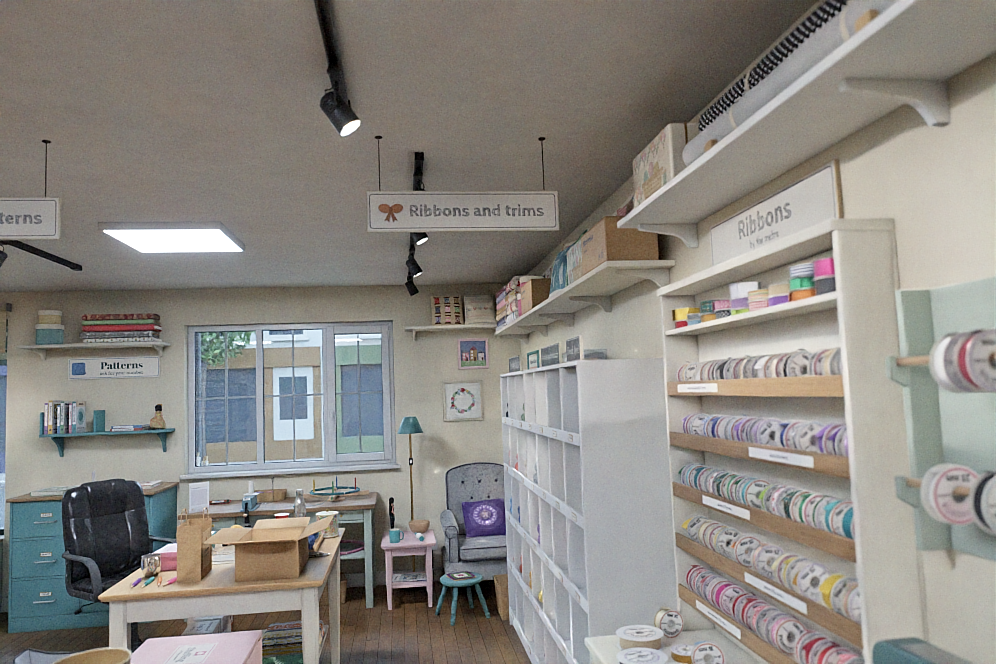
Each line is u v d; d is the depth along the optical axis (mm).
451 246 4611
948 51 1238
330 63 1951
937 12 1103
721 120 1748
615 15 1803
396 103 2300
